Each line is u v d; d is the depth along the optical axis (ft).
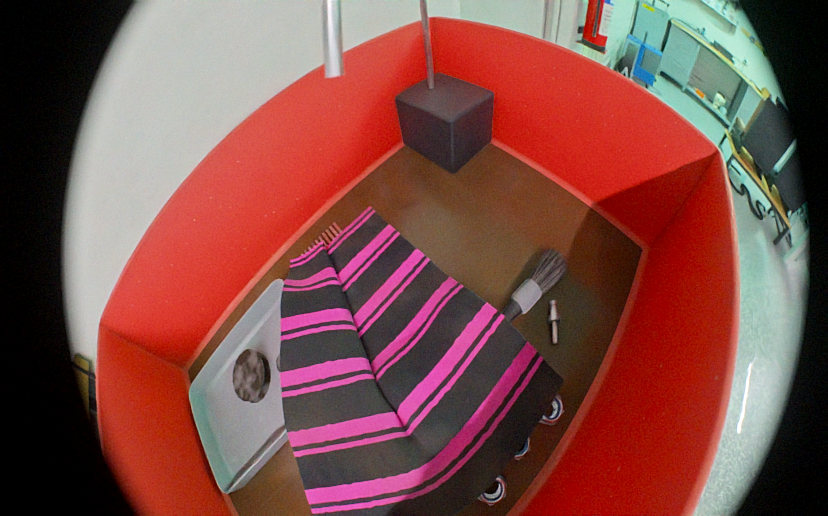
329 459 0.708
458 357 0.877
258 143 0.887
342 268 1.159
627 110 0.782
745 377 1.859
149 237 0.591
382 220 1.281
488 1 3.362
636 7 6.559
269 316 1.066
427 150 1.415
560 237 1.143
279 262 1.229
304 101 0.959
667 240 0.834
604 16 2.491
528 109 1.194
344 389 0.808
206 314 0.998
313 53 0.974
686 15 4.934
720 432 0.171
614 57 6.647
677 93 6.837
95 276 0.398
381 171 1.472
